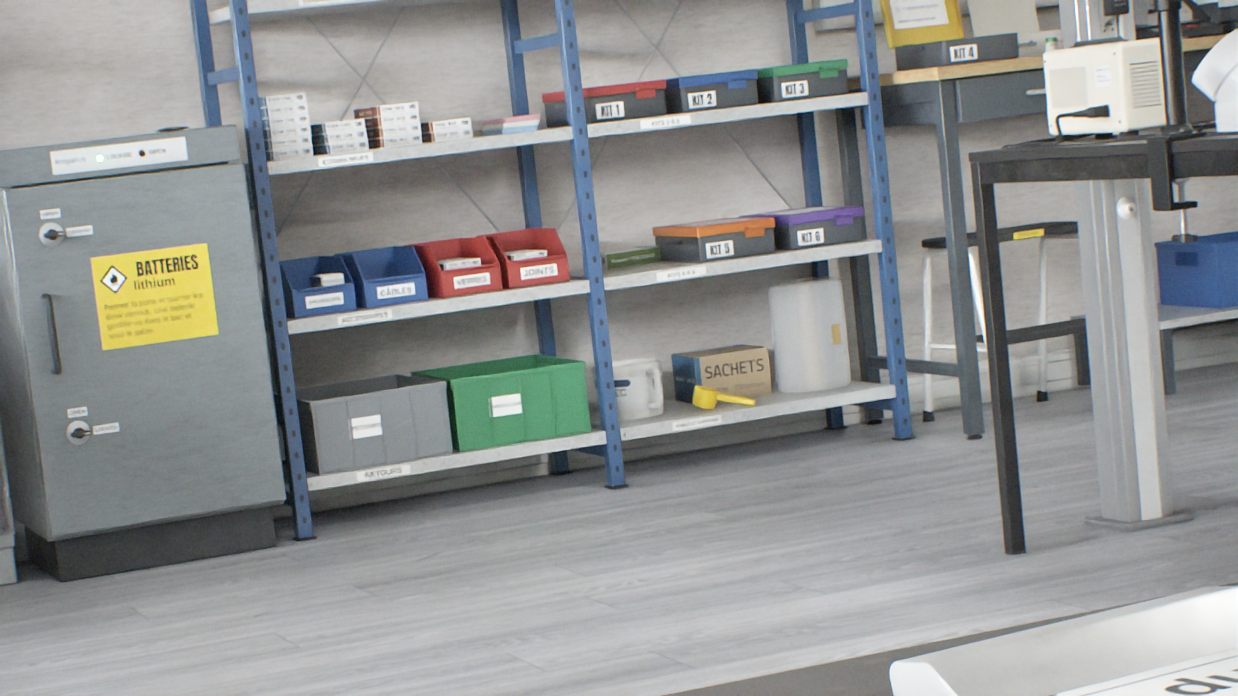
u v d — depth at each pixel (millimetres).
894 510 5563
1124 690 621
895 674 640
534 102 6686
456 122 6183
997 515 5356
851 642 4303
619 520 5853
